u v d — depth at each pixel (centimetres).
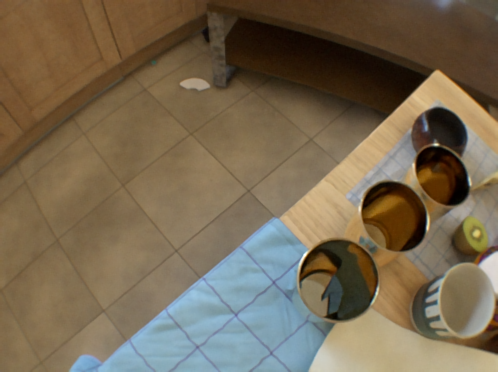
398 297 39.9
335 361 35.5
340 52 136.9
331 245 33.9
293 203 126.6
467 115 51.9
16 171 132.4
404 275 41.1
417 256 41.9
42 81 113.7
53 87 119.8
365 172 47.1
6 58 94.3
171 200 127.0
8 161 131.8
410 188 34.9
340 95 127.0
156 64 155.3
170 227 122.8
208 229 122.6
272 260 42.0
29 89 111.3
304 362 36.9
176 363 36.9
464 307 34.8
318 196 45.6
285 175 131.2
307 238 43.3
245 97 146.3
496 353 31.2
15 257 116.8
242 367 36.8
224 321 39.0
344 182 46.4
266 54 135.4
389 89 129.0
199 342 38.0
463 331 31.1
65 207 125.7
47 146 137.3
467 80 96.5
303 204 45.1
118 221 123.6
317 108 144.2
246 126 140.1
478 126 51.0
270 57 134.7
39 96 117.3
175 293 113.3
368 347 36.8
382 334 37.7
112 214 124.7
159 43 152.3
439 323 29.9
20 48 96.1
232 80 150.4
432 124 48.7
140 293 113.0
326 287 40.1
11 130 116.1
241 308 39.7
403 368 35.1
